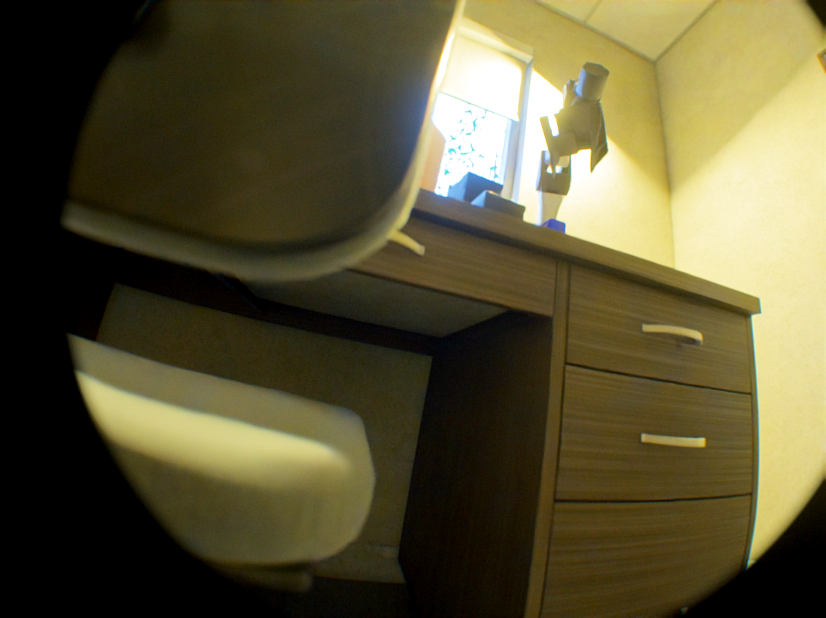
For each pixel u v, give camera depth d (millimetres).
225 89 176
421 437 948
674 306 550
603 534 400
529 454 437
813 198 1023
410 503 882
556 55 1718
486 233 465
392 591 786
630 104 1796
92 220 150
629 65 1917
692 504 453
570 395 444
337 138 195
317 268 191
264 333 936
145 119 158
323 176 185
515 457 467
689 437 485
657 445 463
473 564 484
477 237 469
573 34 1829
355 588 764
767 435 977
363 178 194
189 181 157
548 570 367
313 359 959
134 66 163
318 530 171
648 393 484
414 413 1003
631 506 423
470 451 613
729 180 1366
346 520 190
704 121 1561
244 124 175
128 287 845
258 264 174
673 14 1725
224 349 890
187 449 153
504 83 1575
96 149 146
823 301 928
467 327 753
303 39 205
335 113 199
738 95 1397
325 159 188
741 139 1346
